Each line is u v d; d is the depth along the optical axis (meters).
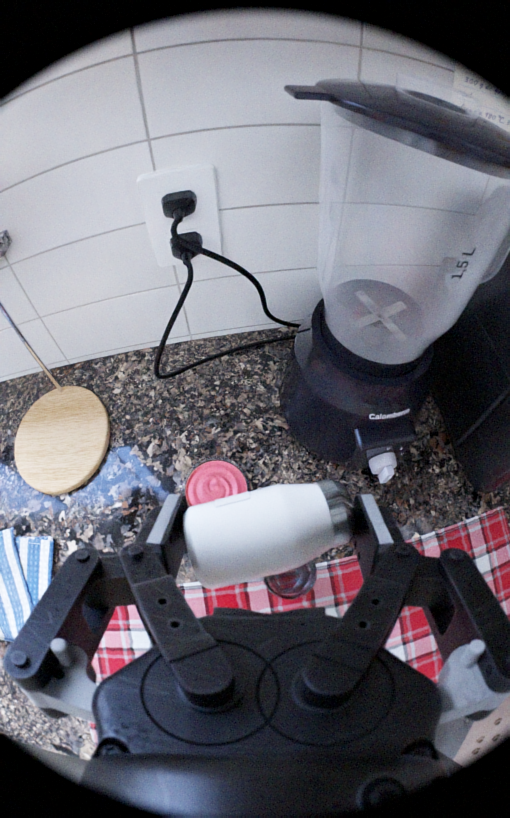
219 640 0.080
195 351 0.522
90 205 0.306
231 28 0.162
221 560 0.129
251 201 0.345
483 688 0.058
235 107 0.242
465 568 0.096
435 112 0.119
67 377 0.509
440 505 0.411
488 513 0.400
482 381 0.347
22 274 0.353
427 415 0.469
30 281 0.367
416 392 0.336
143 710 0.057
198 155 0.285
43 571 0.366
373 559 0.118
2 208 0.266
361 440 0.351
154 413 0.478
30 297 0.388
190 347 0.526
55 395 0.481
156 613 0.081
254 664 0.073
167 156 0.279
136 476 0.438
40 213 0.292
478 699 0.055
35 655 0.065
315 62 0.201
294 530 0.132
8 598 0.346
